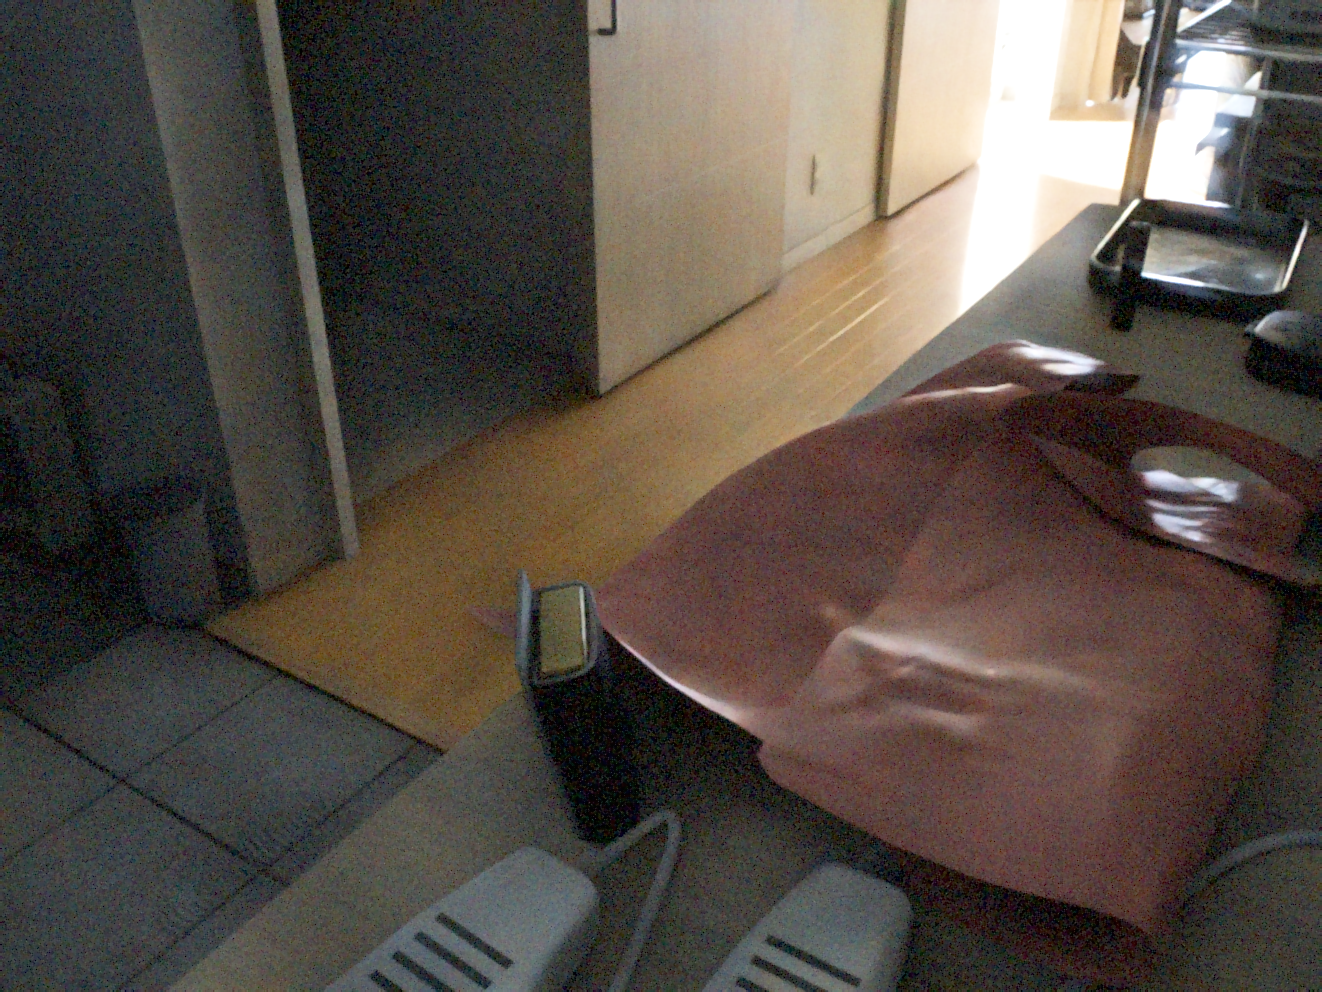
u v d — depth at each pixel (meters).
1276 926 0.312
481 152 2.863
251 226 1.873
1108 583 0.416
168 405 1.997
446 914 0.291
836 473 0.485
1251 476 0.518
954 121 4.180
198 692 1.876
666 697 0.395
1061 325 0.666
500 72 2.728
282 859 1.579
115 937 1.471
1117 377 0.595
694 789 0.358
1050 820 0.300
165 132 1.702
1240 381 0.602
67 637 2.001
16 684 1.895
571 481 2.444
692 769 0.365
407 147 2.990
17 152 1.924
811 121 3.373
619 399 2.771
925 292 3.348
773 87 3.040
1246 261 0.744
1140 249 0.634
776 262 3.328
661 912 0.319
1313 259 0.759
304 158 3.218
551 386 2.835
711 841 0.340
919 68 3.791
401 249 3.161
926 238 3.753
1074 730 0.332
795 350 3.007
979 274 3.471
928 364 0.622
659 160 2.698
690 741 0.376
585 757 0.322
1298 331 0.601
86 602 2.088
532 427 2.653
